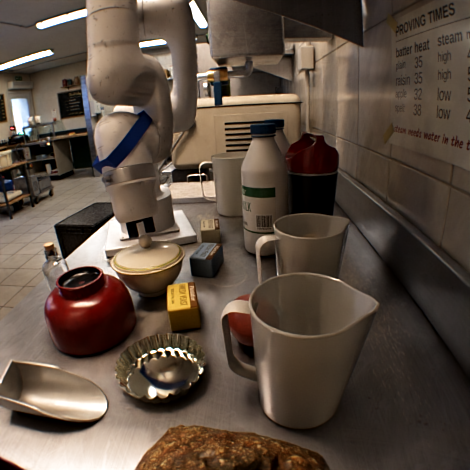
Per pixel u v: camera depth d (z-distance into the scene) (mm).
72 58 6775
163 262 452
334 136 947
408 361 325
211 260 522
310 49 1113
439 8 307
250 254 610
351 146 781
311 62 1131
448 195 370
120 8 389
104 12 383
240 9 747
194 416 285
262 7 593
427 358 324
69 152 6952
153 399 287
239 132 1270
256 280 519
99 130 431
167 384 322
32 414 275
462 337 303
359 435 249
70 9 3518
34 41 4586
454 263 343
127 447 250
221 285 511
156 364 351
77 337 354
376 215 577
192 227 764
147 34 500
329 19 593
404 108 459
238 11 749
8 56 5048
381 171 595
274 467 171
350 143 787
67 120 7909
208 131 1277
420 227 449
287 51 1625
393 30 452
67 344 358
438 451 214
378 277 499
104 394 300
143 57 435
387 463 217
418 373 306
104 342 370
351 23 592
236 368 296
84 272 416
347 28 597
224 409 291
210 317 434
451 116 335
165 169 1407
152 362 354
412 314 402
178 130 648
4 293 2208
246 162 554
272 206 559
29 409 253
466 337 295
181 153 1317
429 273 385
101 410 287
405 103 454
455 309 321
